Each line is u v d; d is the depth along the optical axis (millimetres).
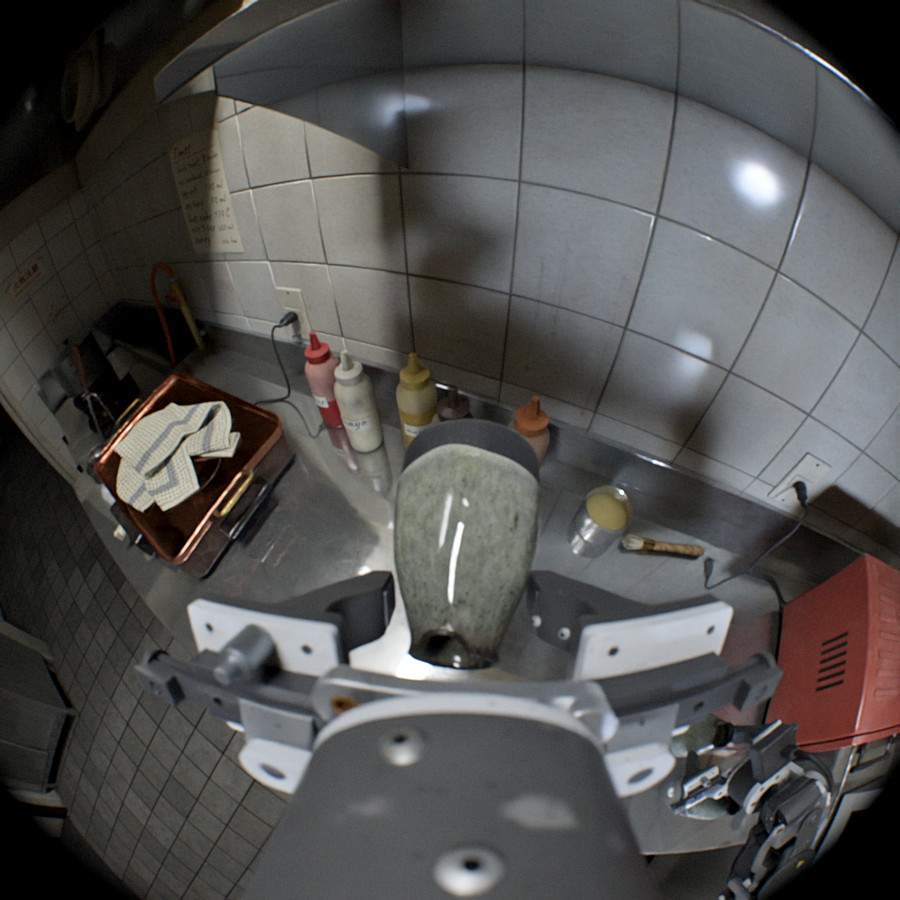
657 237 294
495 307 464
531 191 322
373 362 656
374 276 508
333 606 107
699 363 372
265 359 801
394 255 465
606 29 71
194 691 63
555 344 465
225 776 738
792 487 390
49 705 499
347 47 126
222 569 490
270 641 70
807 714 192
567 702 50
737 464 438
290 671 71
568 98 218
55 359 684
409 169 353
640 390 449
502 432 164
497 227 375
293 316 631
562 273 384
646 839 210
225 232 543
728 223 235
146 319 994
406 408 525
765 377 326
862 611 187
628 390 460
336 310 599
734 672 60
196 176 445
